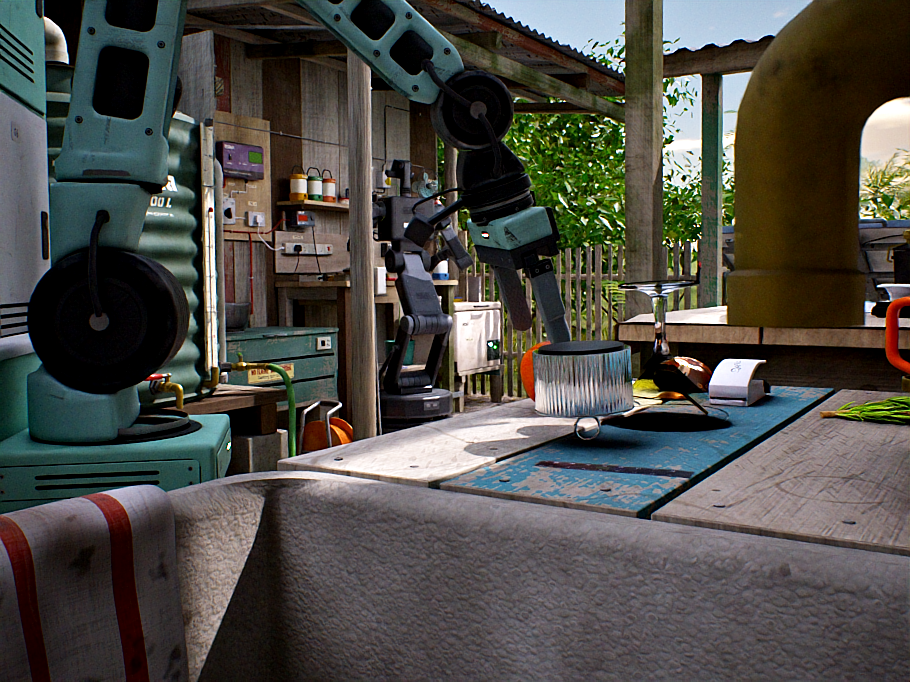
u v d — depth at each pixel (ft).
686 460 2.117
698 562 1.456
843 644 1.333
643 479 1.920
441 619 1.734
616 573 1.528
